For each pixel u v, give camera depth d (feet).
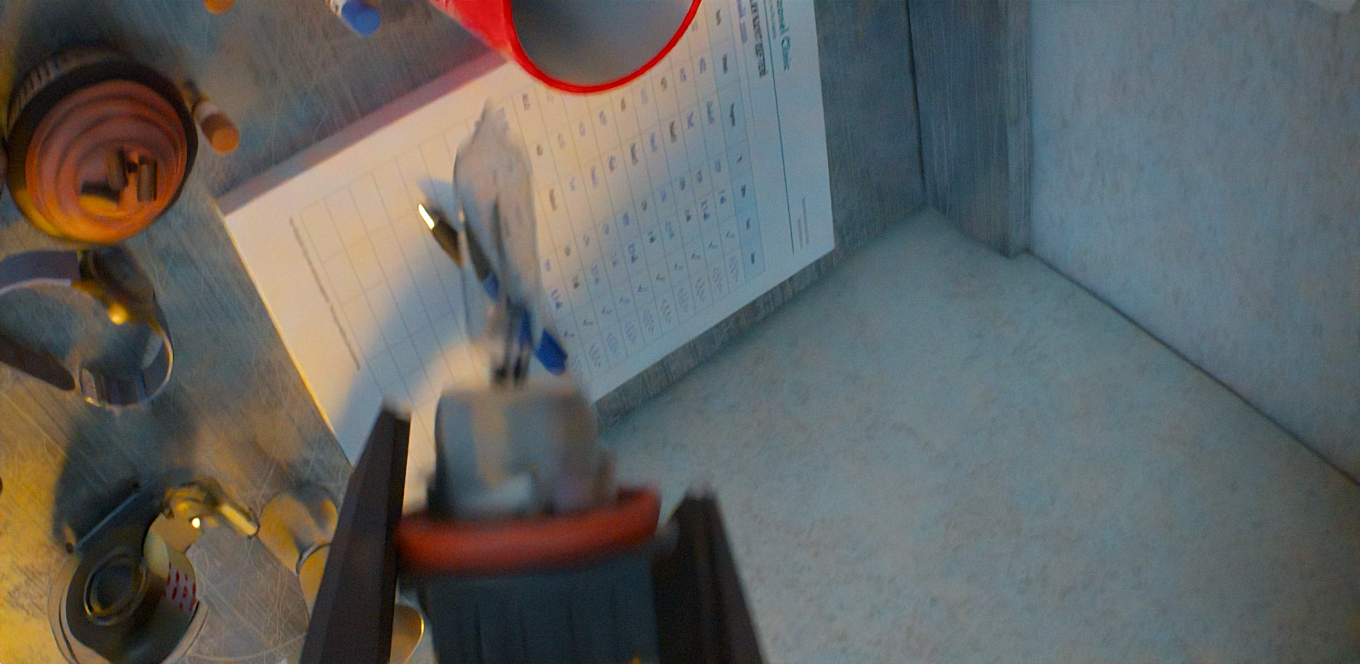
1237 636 1.682
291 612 1.928
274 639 1.938
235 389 1.634
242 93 1.410
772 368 2.207
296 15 1.398
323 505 1.790
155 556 1.527
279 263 1.518
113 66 1.180
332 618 0.354
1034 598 1.804
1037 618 1.782
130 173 1.170
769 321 2.282
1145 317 2.071
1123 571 1.798
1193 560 1.780
